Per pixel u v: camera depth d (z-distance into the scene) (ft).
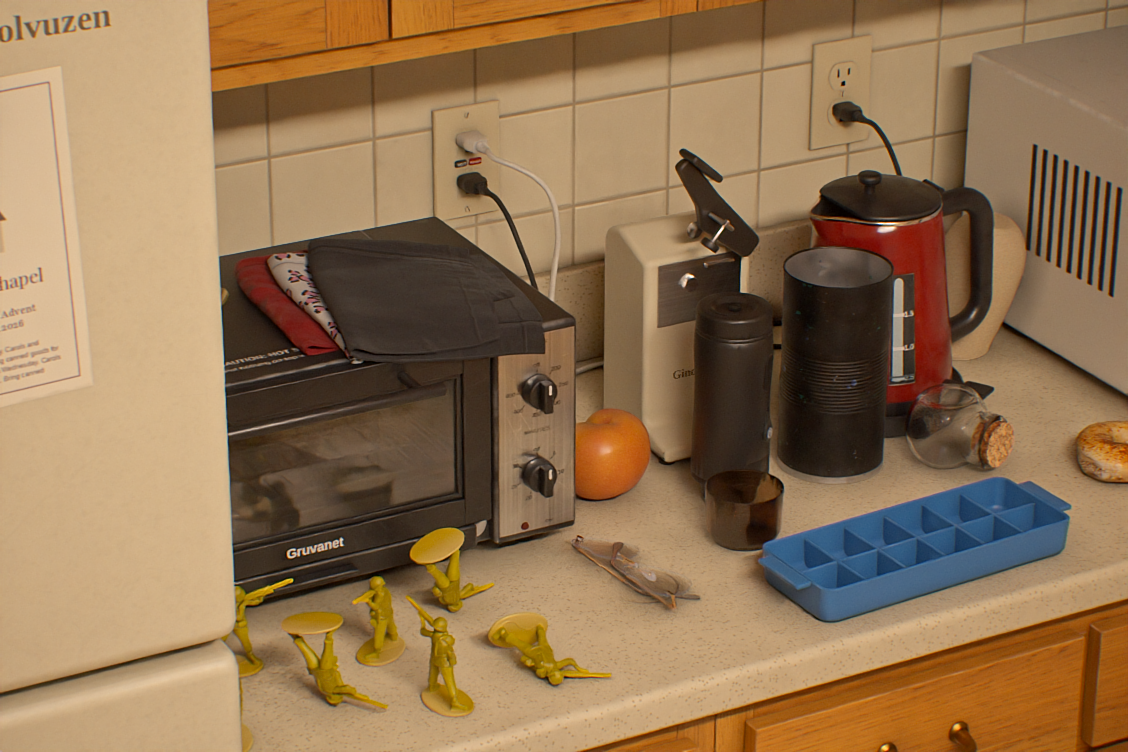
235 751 7.060
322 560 8.766
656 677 8.481
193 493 6.746
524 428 8.928
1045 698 9.150
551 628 8.729
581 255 10.286
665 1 8.897
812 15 10.374
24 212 6.306
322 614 8.293
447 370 8.722
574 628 8.729
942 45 10.683
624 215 10.309
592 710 8.332
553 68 9.964
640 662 8.556
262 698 8.372
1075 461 9.714
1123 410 10.058
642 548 9.171
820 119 10.526
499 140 9.967
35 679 6.736
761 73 10.362
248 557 8.635
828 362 9.398
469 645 8.639
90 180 6.351
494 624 8.547
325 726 8.240
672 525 9.307
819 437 9.506
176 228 6.487
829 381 9.422
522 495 9.014
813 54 10.422
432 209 9.942
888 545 8.981
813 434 9.509
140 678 6.879
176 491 6.724
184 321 6.578
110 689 6.845
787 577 8.760
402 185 9.856
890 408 9.856
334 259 8.952
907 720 8.913
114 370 6.541
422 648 8.623
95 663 6.793
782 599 8.888
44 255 6.363
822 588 8.703
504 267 9.212
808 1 10.345
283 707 8.329
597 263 10.302
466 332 8.724
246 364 8.568
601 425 9.369
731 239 9.532
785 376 9.531
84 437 6.566
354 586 8.951
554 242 10.215
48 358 6.455
